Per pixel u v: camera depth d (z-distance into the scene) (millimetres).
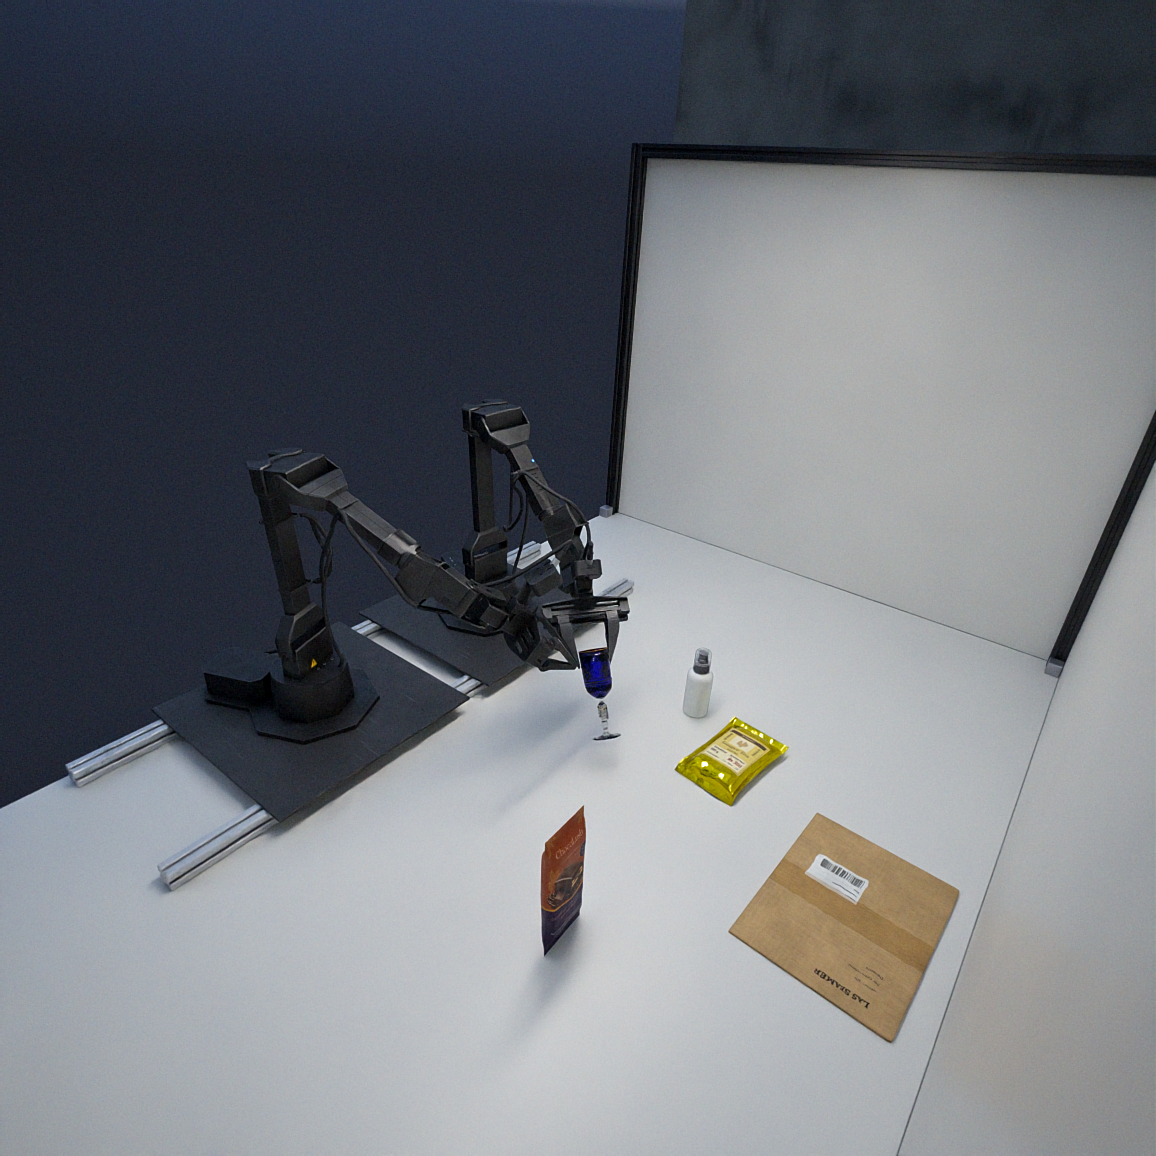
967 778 1252
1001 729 1372
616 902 1003
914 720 1383
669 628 1625
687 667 1498
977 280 1422
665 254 1799
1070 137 2086
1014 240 1364
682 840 1103
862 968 931
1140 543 906
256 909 966
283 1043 821
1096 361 1352
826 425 1703
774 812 1162
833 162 1476
